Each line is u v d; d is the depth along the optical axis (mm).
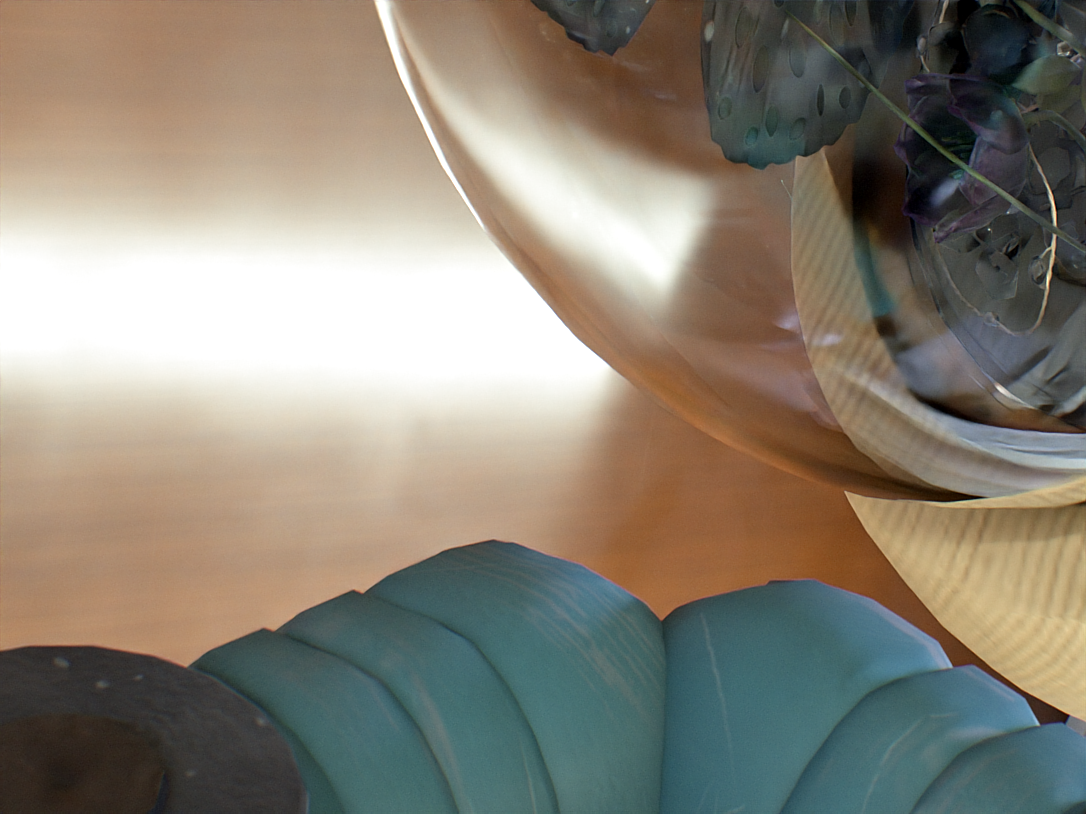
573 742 88
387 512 284
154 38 248
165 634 274
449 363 281
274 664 86
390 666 86
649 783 90
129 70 248
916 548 237
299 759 81
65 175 248
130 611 271
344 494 280
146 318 259
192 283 260
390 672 86
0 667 81
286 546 278
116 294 256
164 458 266
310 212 265
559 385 291
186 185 256
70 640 268
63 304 253
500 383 286
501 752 85
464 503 290
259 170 260
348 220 268
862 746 88
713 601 95
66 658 82
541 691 88
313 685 84
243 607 278
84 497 262
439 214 274
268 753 80
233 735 80
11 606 262
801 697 90
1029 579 225
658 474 304
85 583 266
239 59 254
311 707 83
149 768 77
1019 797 86
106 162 250
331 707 83
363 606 90
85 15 243
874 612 97
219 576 275
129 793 76
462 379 283
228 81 254
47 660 82
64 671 82
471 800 84
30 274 250
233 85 255
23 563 261
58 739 78
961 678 93
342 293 271
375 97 264
